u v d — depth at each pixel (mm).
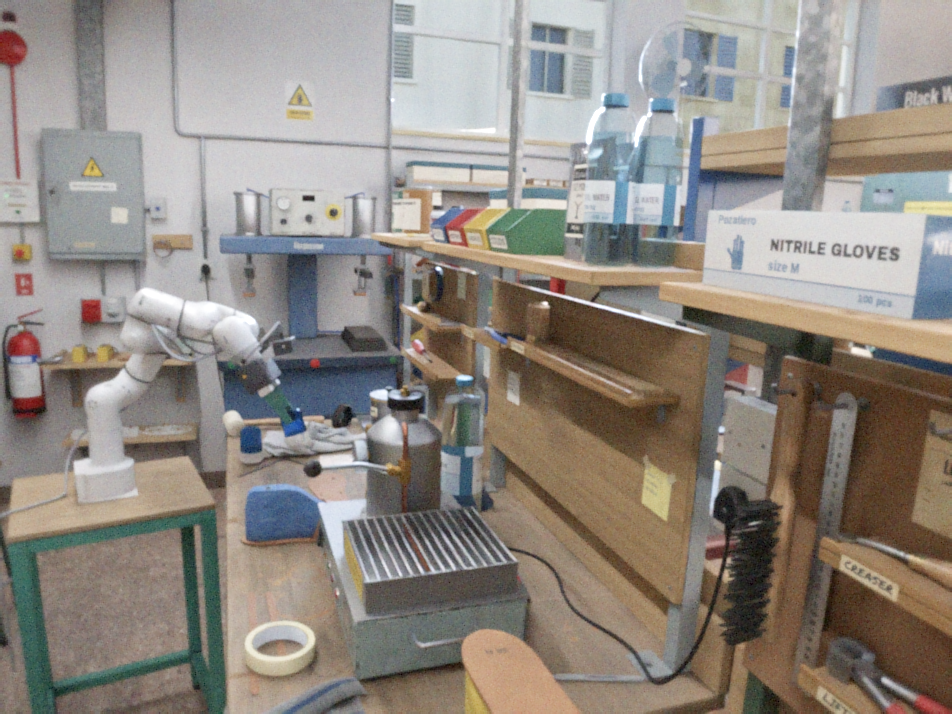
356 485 1665
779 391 697
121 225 3267
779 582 732
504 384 1560
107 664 2266
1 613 2511
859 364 781
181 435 3470
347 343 3452
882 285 488
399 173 3792
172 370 3604
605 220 865
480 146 3909
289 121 3555
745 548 714
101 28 3143
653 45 4132
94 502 1704
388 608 944
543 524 1488
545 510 1474
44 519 1596
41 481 1817
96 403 1690
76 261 3356
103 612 2564
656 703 932
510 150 1644
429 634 961
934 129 681
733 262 640
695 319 694
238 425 1976
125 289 3455
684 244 927
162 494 1775
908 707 590
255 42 3428
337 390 3301
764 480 831
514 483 1635
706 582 1026
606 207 862
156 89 3325
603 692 953
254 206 3172
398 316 3702
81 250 3230
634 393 947
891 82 4780
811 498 727
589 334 1181
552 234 1117
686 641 987
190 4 3299
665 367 975
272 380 1633
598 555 1260
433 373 1806
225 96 3433
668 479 973
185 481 1867
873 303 495
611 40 4224
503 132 4117
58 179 3140
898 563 584
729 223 643
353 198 3344
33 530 1538
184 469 1953
